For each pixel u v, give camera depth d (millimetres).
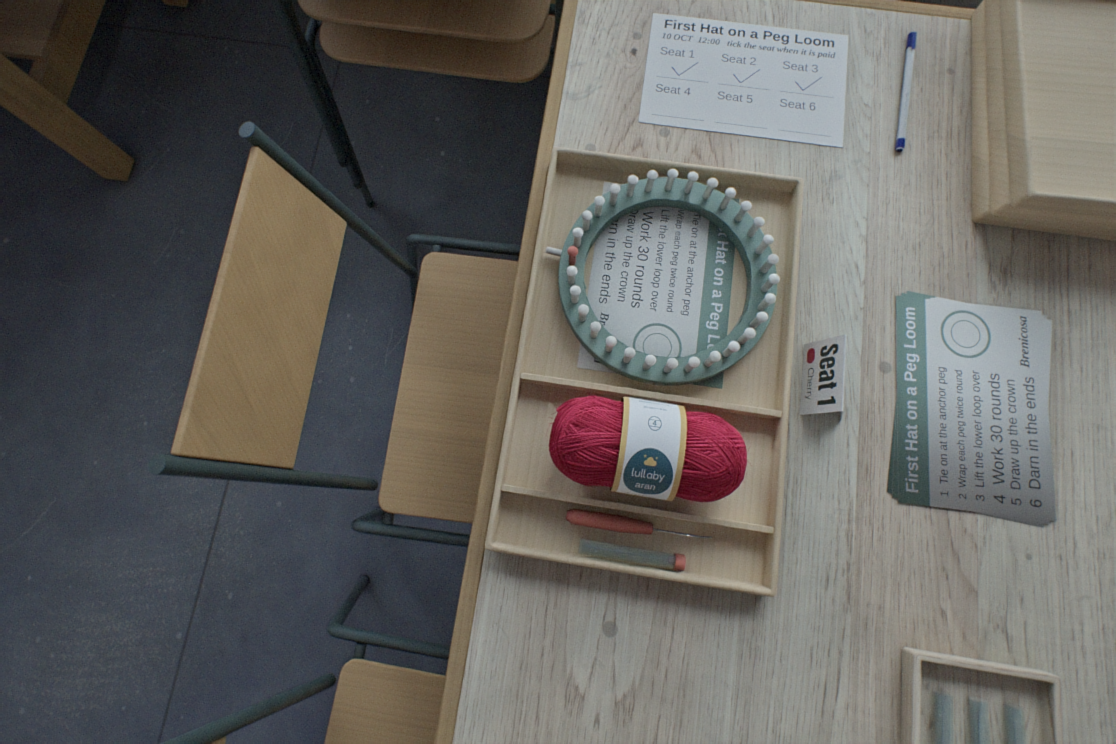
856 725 517
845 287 604
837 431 572
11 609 1265
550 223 621
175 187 1478
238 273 598
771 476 559
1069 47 601
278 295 656
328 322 1393
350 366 1368
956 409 573
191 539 1290
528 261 617
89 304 1414
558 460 512
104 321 1404
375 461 1319
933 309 596
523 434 573
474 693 528
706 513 554
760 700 522
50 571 1281
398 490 869
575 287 556
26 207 1474
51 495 1317
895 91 653
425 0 947
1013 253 609
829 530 553
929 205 622
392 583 1262
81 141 1337
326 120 1162
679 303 599
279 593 1262
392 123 1506
